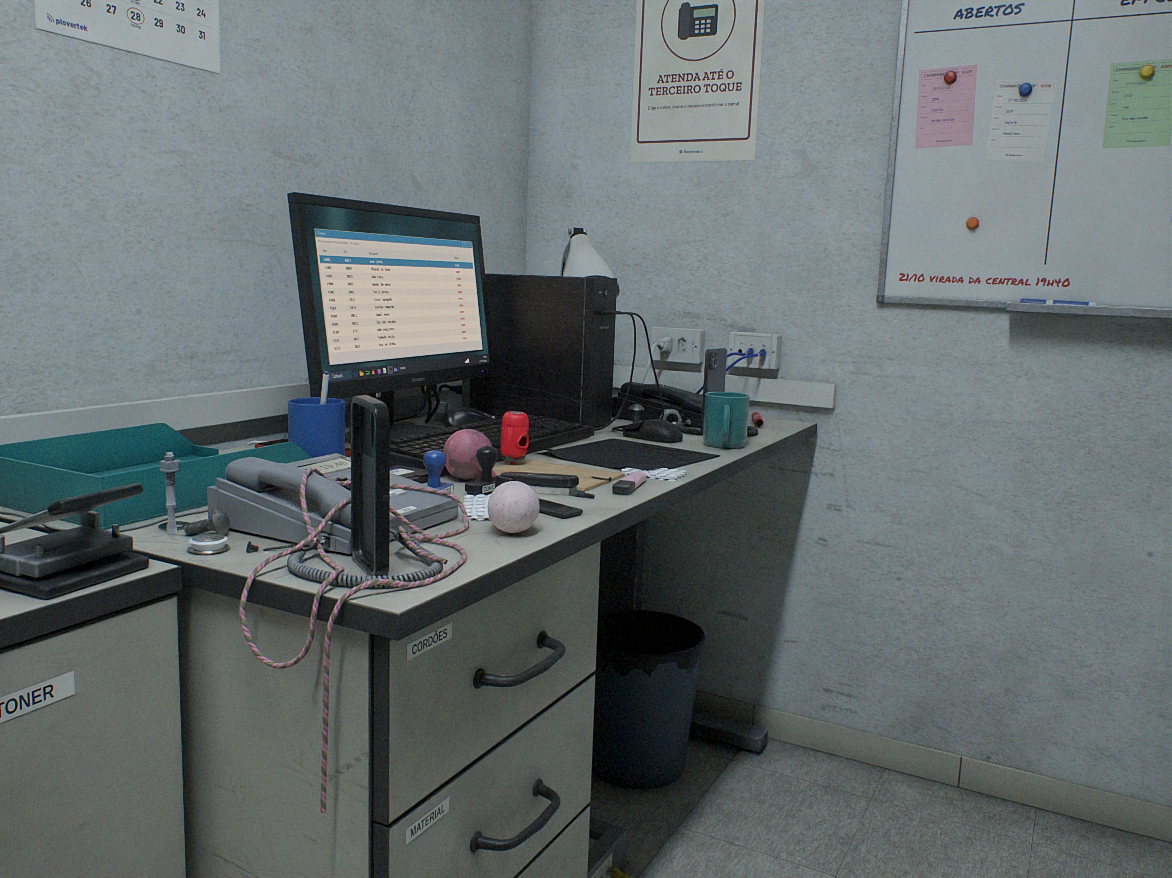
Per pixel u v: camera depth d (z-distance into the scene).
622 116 2.203
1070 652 1.900
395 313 1.623
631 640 2.154
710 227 2.137
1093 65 1.749
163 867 0.969
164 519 1.104
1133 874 1.747
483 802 1.036
